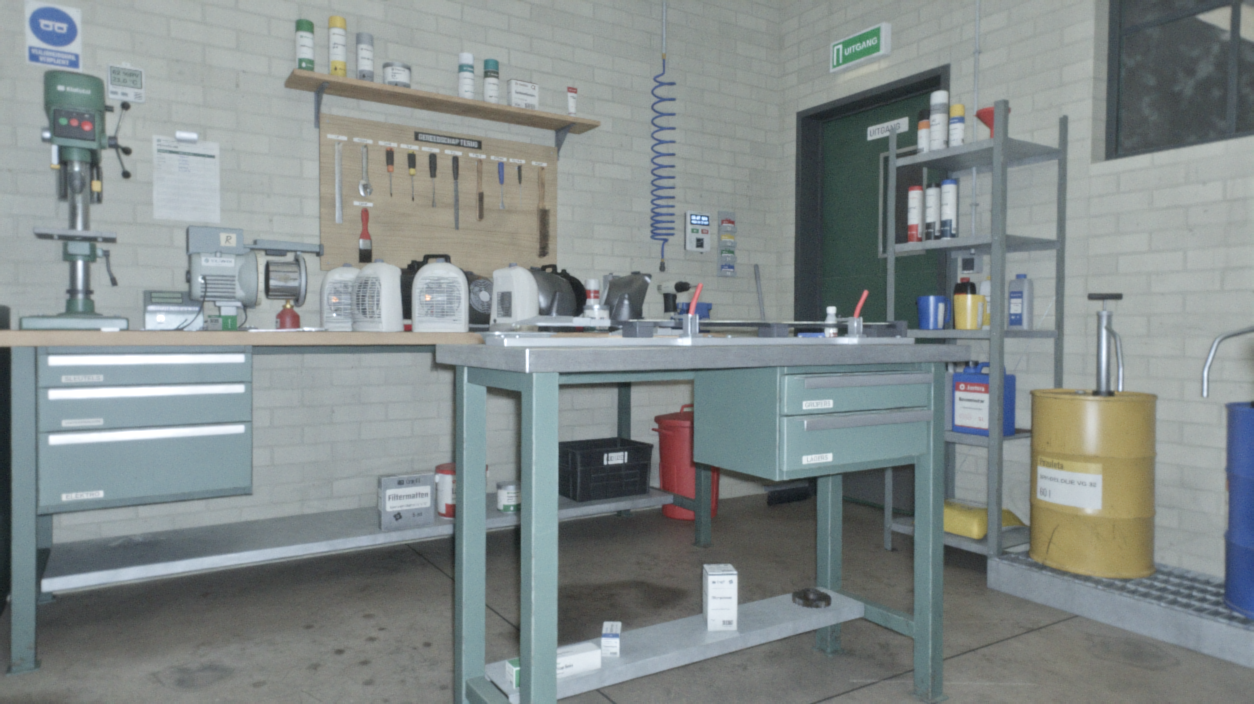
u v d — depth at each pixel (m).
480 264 3.523
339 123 3.195
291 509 3.145
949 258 3.534
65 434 2.158
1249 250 2.629
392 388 3.346
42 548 2.665
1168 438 2.828
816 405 1.762
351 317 3.016
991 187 3.386
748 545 3.387
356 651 2.263
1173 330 2.813
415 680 2.078
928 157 3.157
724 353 1.550
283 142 3.105
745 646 1.923
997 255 2.908
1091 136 3.047
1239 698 2.032
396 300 2.784
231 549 2.633
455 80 3.468
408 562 3.117
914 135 3.894
